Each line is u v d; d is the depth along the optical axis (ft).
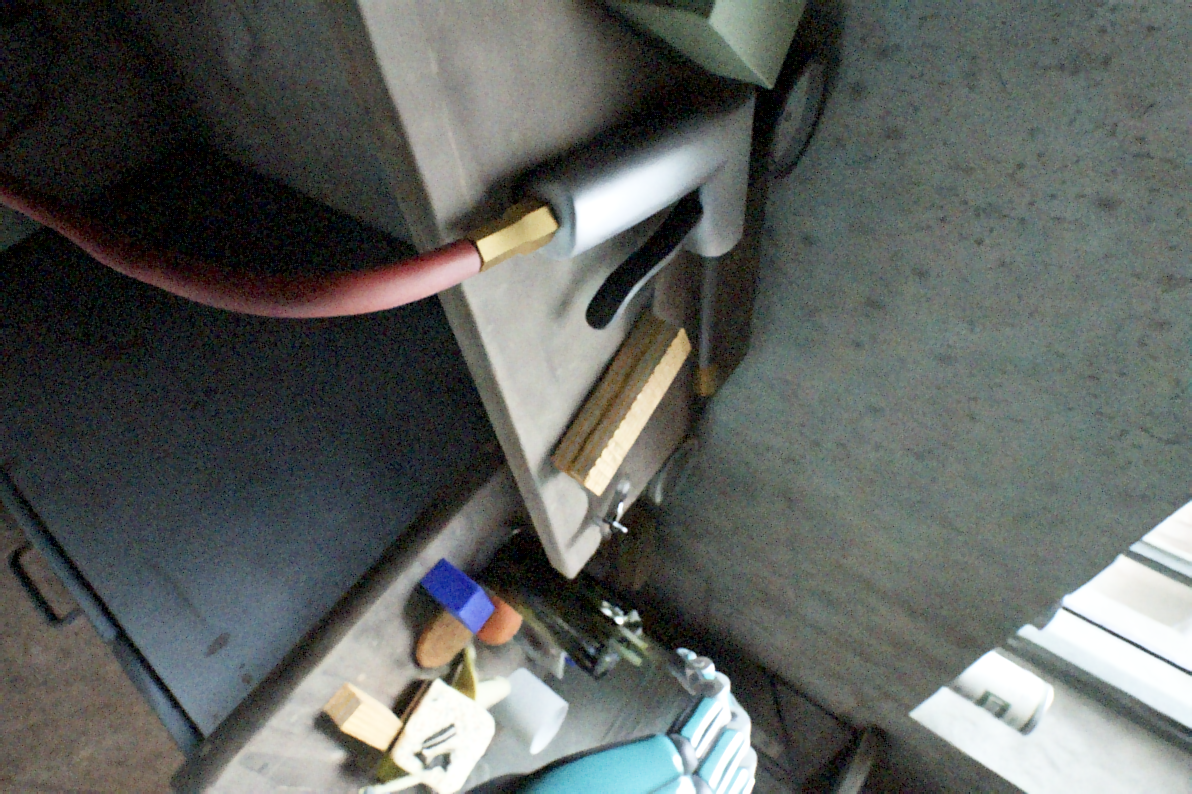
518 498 2.053
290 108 2.490
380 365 2.252
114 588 1.863
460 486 1.874
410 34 0.536
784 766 4.980
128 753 5.042
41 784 4.538
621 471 1.370
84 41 2.968
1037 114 0.944
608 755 0.499
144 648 1.738
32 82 2.888
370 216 2.720
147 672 1.706
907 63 1.007
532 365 0.909
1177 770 2.523
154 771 5.348
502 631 2.122
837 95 1.111
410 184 0.632
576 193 0.681
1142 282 1.011
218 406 2.243
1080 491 1.369
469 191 0.667
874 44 1.018
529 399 0.943
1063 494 1.403
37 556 3.823
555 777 0.480
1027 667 2.808
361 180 2.534
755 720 4.551
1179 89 0.827
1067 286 1.089
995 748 2.649
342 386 2.217
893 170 1.141
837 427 1.733
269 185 3.077
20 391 2.438
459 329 0.815
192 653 1.710
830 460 1.856
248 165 3.238
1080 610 1.918
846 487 1.898
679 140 0.796
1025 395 1.290
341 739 1.842
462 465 1.949
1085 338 1.132
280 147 2.819
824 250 1.356
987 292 1.188
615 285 0.905
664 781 0.497
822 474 1.930
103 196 3.238
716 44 0.681
